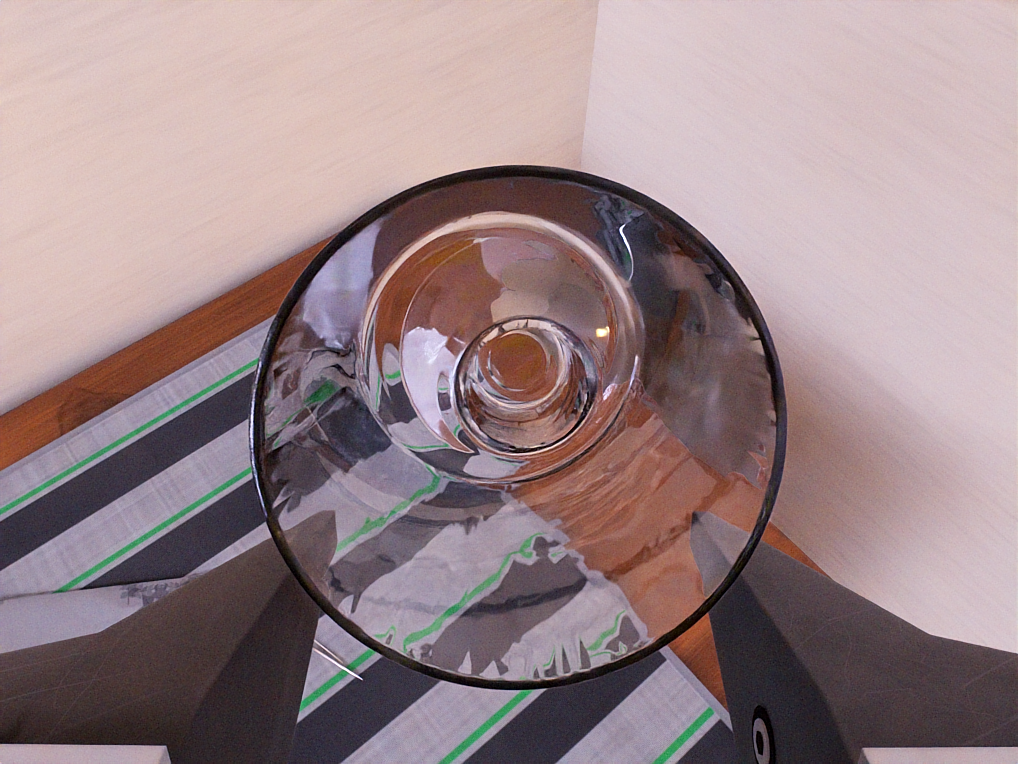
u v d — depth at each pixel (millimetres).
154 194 434
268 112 447
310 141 481
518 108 588
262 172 472
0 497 408
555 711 356
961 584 597
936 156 428
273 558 110
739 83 507
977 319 462
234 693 84
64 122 375
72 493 410
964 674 80
